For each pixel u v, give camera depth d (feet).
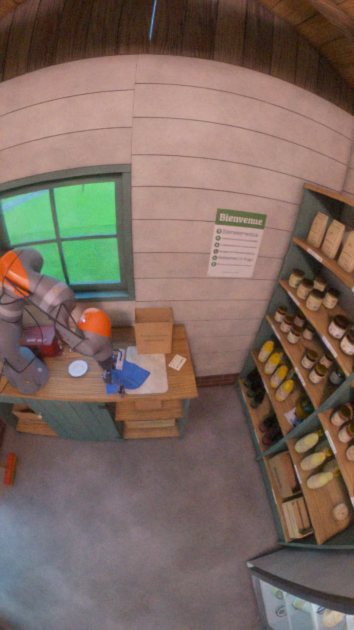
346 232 3.366
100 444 5.298
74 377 3.712
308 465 3.153
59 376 3.672
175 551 3.245
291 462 4.580
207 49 1.531
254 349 5.800
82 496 4.061
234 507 4.193
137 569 2.763
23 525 2.941
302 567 1.741
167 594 2.264
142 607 1.887
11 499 3.385
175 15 1.017
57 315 2.133
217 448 5.525
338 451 2.463
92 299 4.246
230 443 5.650
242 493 4.492
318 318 3.392
